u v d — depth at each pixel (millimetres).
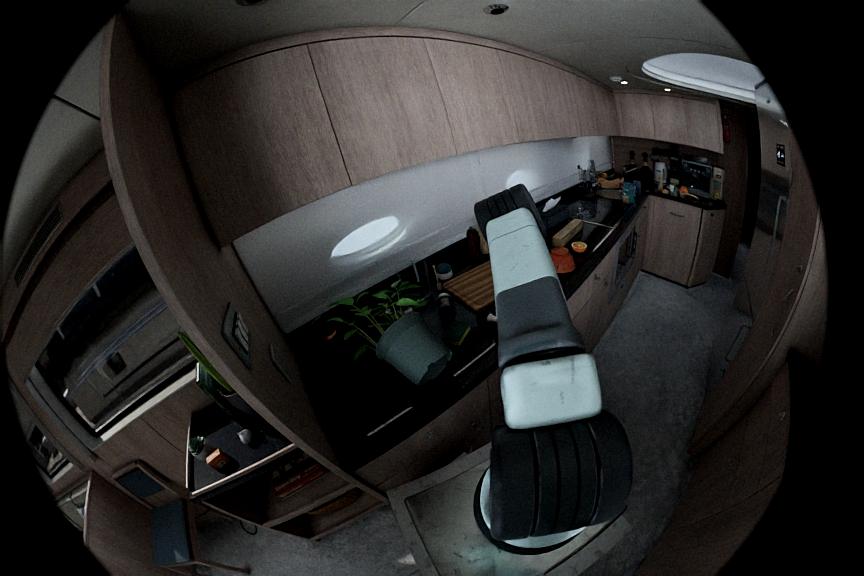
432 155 752
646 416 965
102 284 1413
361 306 1028
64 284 265
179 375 770
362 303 1026
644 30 257
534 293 242
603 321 1388
